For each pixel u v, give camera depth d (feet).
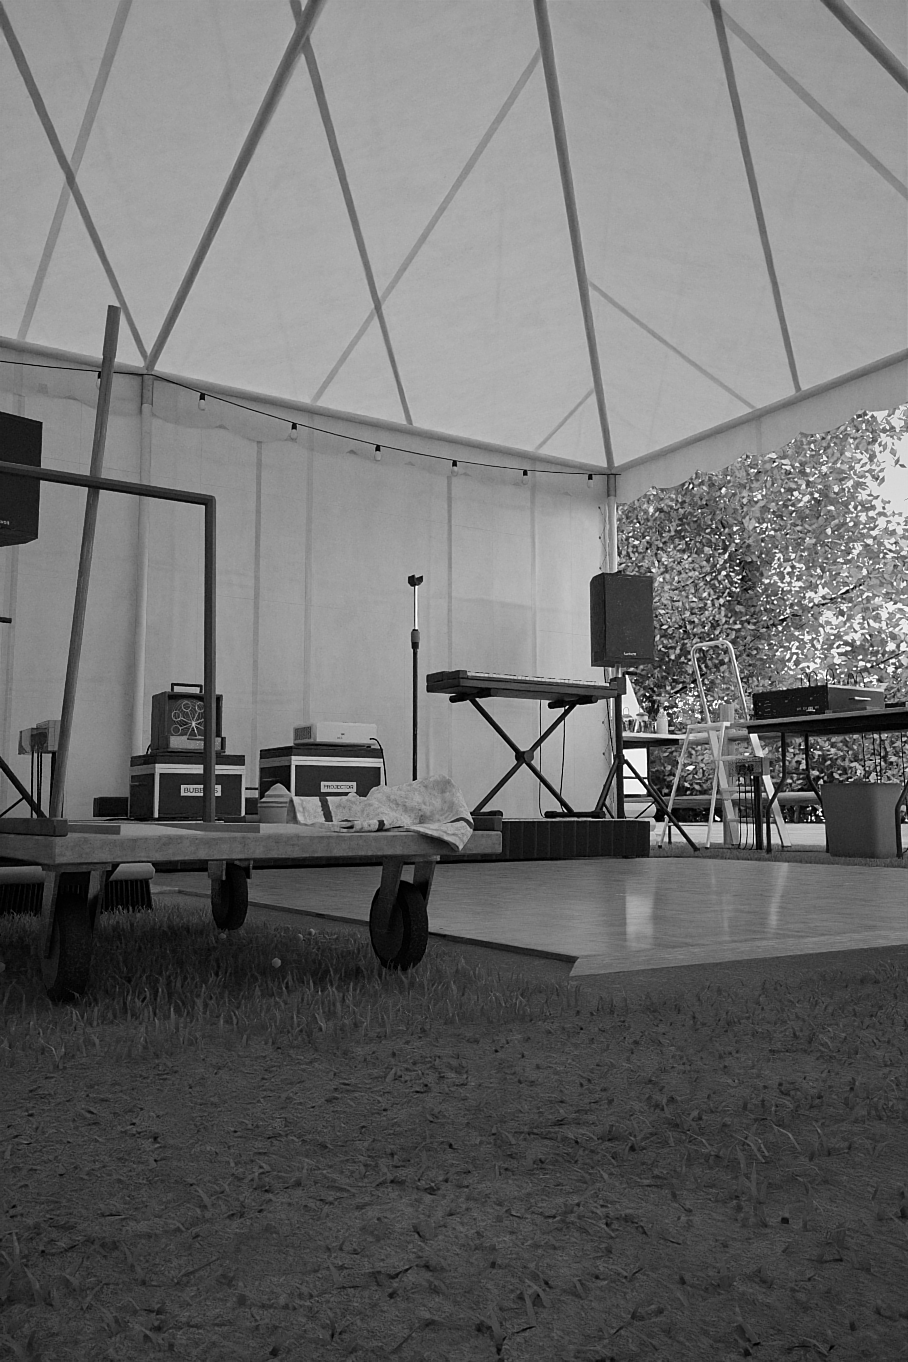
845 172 14.950
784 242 16.396
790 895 9.534
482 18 13.988
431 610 21.116
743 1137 2.538
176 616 18.385
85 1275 1.794
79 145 14.585
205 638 7.698
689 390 20.451
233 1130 2.581
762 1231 1.973
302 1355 1.526
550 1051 3.445
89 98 14.008
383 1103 2.831
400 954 5.058
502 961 5.539
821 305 17.410
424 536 21.190
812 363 18.780
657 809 104.983
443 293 18.121
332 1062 3.298
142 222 15.832
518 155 15.969
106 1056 3.374
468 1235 1.950
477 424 21.543
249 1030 3.514
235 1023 3.716
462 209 16.624
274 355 18.754
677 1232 1.966
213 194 15.585
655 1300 1.694
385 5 13.565
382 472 20.812
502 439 22.152
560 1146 2.466
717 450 21.274
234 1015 4.053
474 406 21.000
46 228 15.640
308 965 5.346
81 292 16.791
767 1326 1.612
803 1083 2.908
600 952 5.600
